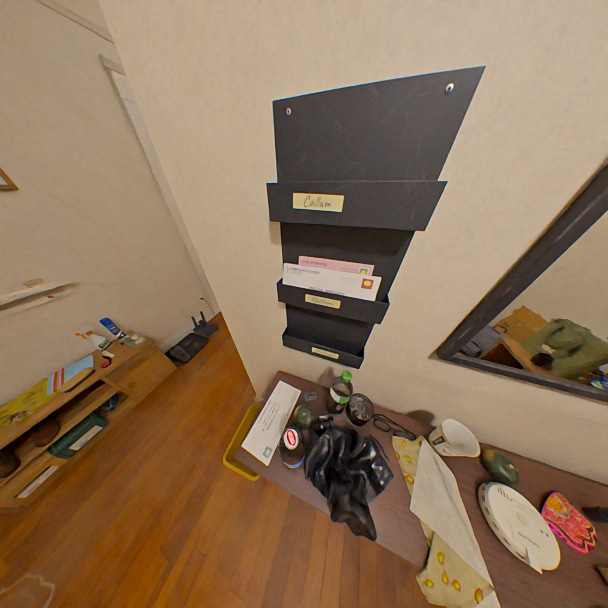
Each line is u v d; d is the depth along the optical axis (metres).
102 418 1.049
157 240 1.390
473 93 0.168
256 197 0.324
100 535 0.741
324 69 0.195
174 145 0.317
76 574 0.652
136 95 0.285
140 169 1.172
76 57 0.796
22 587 0.614
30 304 0.850
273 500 0.858
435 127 0.191
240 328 0.674
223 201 0.354
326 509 0.374
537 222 0.208
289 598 0.634
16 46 0.642
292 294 0.390
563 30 0.130
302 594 0.642
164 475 0.925
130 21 0.225
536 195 0.195
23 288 0.827
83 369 0.957
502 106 0.167
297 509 0.834
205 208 0.382
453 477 0.403
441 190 0.194
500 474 0.398
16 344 0.841
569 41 0.132
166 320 1.622
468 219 0.232
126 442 1.047
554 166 0.177
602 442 0.372
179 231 1.530
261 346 0.703
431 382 0.461
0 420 0.752
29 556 0.677
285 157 0.264
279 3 0.175
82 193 0.945
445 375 0.427
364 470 0.424
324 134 0.231
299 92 0.215
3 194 0.715
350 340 0.475
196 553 0.715
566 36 0.132
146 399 1.279
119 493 0.858
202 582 0.657
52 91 0.762
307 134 0.237
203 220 0.406
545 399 0.361
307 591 0.647
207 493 0.873
